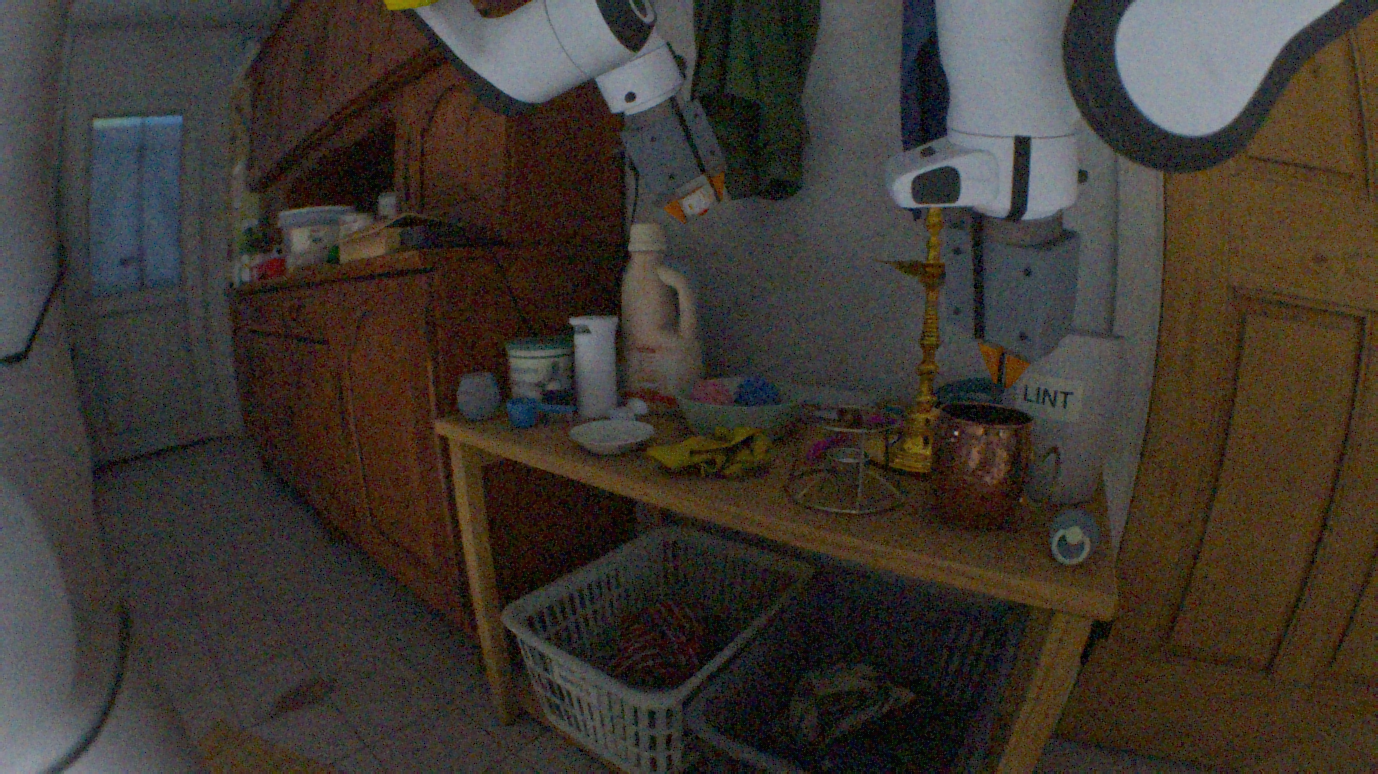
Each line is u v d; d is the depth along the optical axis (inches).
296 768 14.31
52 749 2.99
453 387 36.21
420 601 53.37
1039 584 13.95
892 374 36.55
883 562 16.94
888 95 32.51
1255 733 22.21
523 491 42.54
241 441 106.04
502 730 36.96
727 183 38.56
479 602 34.88
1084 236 27.27
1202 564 25.27
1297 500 20.82
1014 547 16.08
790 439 28.21
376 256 36.37
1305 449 20.28
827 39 33.89
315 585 54.11
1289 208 18.75
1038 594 13.98
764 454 23.13
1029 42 9.32
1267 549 22.29
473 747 34.93
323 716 35.43
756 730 31.91
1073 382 17.72
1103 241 26.61
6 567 2.49
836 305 38.05
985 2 9.29
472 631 39.58
